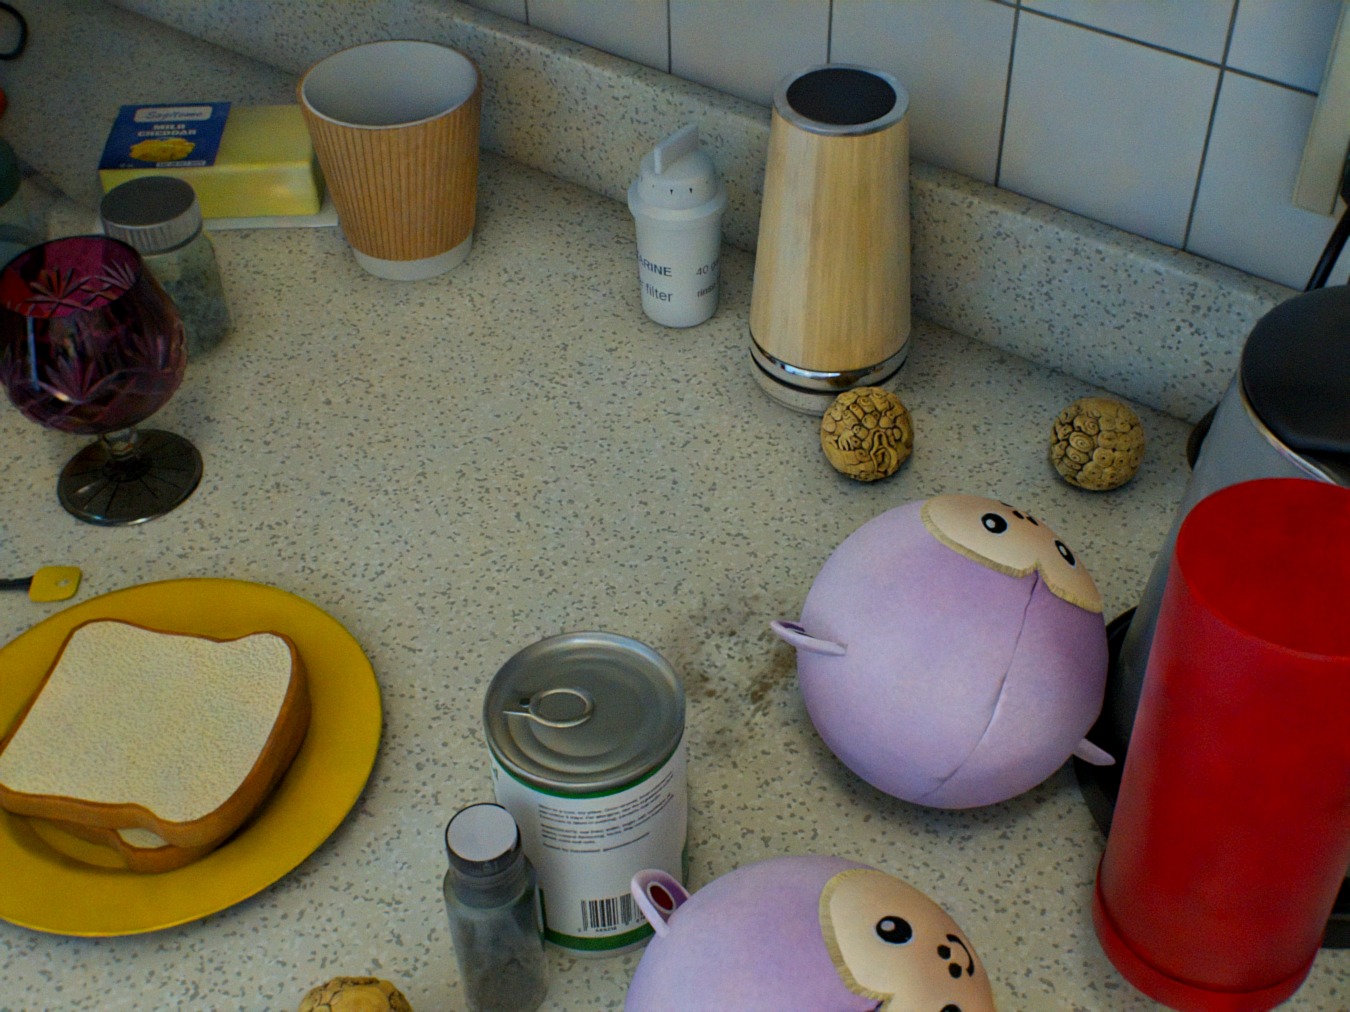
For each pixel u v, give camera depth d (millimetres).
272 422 937
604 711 648
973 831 737
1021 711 666
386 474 906
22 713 744
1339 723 503
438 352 981
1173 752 542
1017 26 877
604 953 691
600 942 686
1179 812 553
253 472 908
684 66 1023
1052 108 893
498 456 916
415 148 959
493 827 620
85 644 773
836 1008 536
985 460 911
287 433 930
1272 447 602
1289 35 797
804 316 897
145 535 873
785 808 747
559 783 619
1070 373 959
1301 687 494
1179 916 581
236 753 728
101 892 702
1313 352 617
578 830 637
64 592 841
